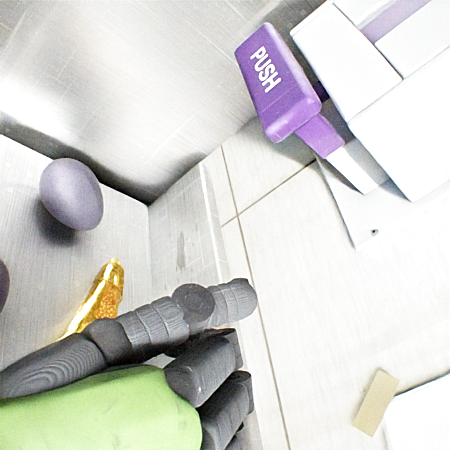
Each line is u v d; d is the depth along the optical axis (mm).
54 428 85
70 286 344
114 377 104
